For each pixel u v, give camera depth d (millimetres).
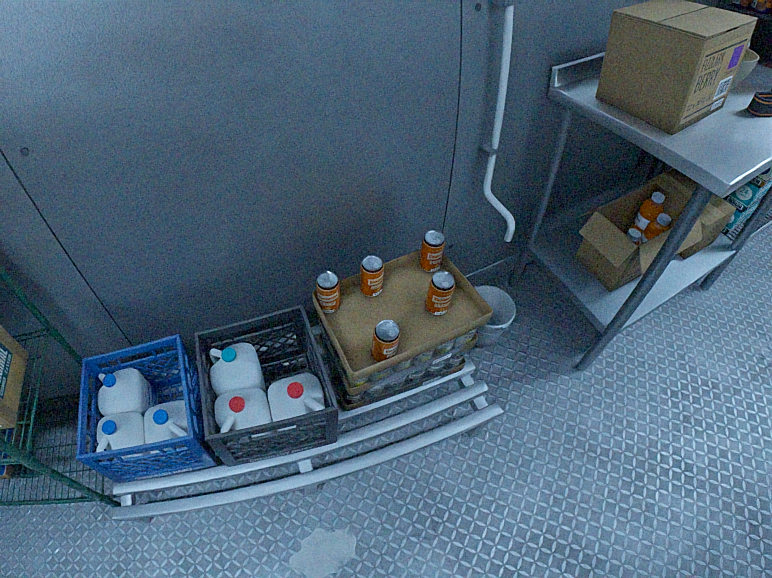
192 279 1138
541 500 683
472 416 823
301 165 922
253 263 1116
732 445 432
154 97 799
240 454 943
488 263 1230
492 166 902
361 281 975
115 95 790
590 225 841
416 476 914
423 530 790
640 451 601
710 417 517
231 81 786
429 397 1078
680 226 478
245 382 1003
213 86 791
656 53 457
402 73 780
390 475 951
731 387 516
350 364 867
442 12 688
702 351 639
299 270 1149
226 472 989
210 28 715
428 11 689
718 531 341
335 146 894
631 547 461
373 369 809
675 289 679
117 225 999
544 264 1004
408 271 998
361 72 779
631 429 656
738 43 336
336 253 1118
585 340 922
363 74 782
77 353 1264
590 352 816
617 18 522
